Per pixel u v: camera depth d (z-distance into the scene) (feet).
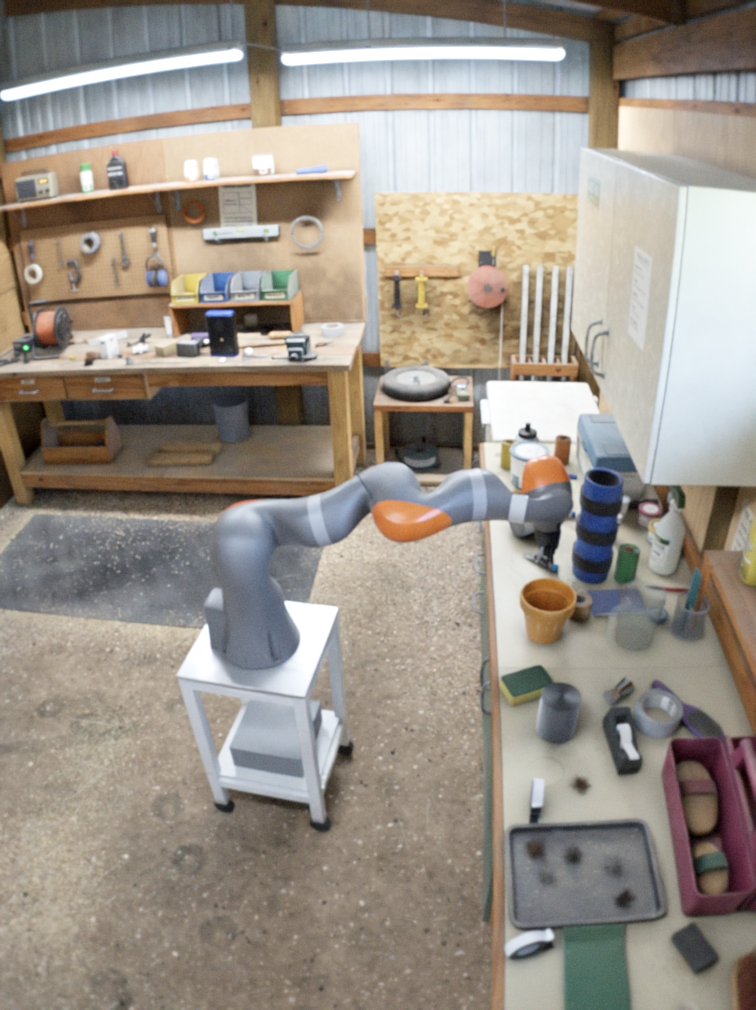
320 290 12.937
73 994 5.279
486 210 12.296
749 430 4.594
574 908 3.645
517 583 6.487
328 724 7.679
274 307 13.190
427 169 12.222
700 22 6.212
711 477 4.807
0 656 9.643
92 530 12.640
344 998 5.443
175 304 12.539
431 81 11.478
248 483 12.670
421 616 10.333
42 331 12.160
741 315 4.211
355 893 6.491
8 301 13.308
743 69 5.425
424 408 12.788
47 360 12.297
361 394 13.612
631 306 5.194
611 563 6.319
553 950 3.422
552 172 11.994
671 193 4.041
